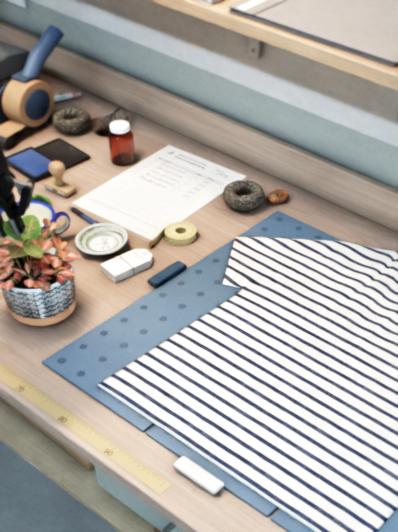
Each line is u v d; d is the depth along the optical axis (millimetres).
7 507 2161
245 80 1648
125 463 1201
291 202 1670
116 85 1895
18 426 2087
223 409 1265
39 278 1330
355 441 1224
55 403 1282
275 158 1698
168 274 1482
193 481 1181
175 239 1556
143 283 1487
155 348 1361
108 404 1276
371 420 1253
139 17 1737
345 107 1524
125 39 1809
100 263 1526
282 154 1678
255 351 1355
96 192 1687
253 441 1221
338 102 1527
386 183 1573
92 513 2151
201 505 1152
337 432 1236
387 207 1579
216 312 1423
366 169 1584
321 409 1268
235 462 1193
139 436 1238
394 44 1174
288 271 1501
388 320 1411
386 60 1146
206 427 1239
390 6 1267
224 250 1550
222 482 1163
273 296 1453
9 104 1772
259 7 1260
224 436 1227
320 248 1550
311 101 1569
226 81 1685
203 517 1138
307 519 1125
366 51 1158
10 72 1851
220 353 1351
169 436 1233
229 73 1665
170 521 1171
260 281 1482
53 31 1765
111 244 1551
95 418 1262
